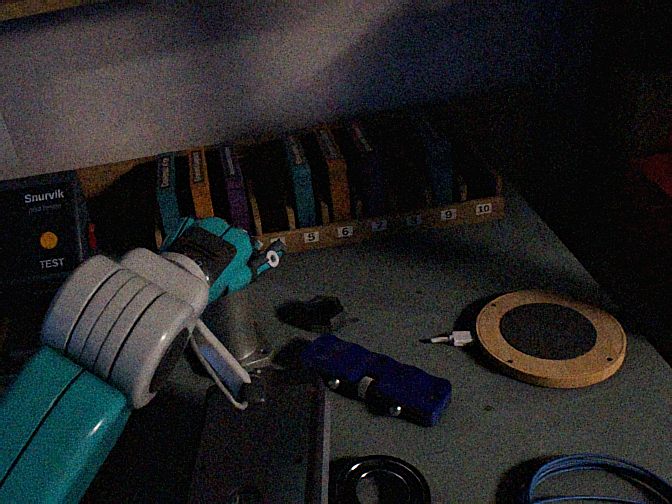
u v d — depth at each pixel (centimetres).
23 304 70.3
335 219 71.5
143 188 81.4
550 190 79.4
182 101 79.8
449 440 50.1
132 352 33.5
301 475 42.0
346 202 70.5
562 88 73.6
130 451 54.7
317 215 74.8
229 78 78.5
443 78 78.6
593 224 82.7
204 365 39.2
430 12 75.1
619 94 73.3
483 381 53.9
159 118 80.7
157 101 79.8
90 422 32.6
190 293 38.8
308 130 78.8
